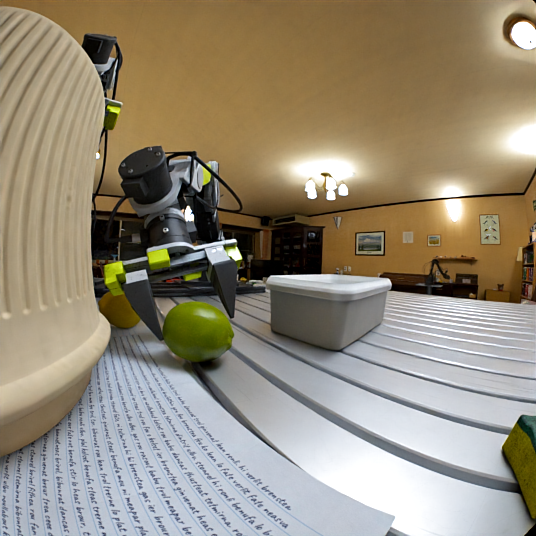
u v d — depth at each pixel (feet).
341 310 0.762
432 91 3.246
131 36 2.326
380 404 0.410
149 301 0.611
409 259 12.414
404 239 12.695
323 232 18.789
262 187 13.003
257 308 1.534
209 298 1.821
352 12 1.898
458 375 0.447
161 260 0.682
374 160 7.920
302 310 0.880
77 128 0.284
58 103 0.206
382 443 0.292
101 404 0.339
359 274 15.707
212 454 0.277
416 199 11.667
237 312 1.383
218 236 2.002
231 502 0.180
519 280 6.155
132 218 15.178
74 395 0.299
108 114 0.661
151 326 0.589
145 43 2.641
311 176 10.694
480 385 0.353
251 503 0.180
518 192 5.854
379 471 0.214
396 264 13.212
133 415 0.338
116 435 0.266
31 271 0.212
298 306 0.895
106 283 0.588
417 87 3.341
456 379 0.429
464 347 0.634
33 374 0.177
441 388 0.411
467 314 1.159
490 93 2.183
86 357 0.301
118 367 0.519
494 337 0.645
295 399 0.509
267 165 9.731
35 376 0.178
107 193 13.205
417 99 3.763
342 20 2.153
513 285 6.480
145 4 1.626
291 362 0.686
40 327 0.218
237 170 10.455
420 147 6.016
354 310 0.811
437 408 0.335
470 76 2.126
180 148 7.951
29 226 0.206
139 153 0.672
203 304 0.649
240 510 0.166
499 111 2.503
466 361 0.516
